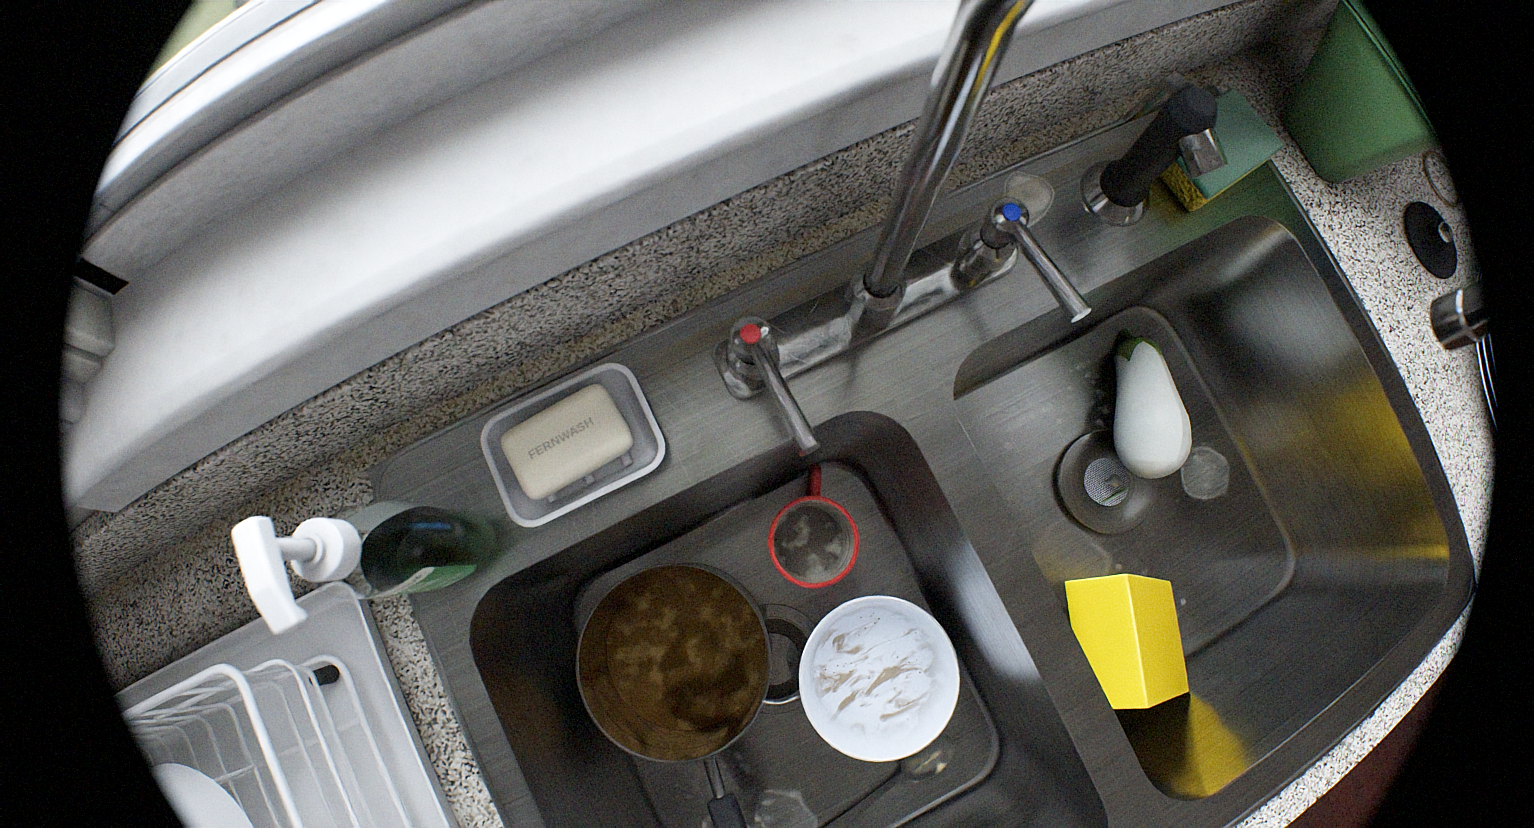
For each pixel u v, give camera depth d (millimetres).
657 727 602
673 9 303
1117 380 653
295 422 391
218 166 254
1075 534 651
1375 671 431
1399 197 518
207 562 449
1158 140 419
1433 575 463
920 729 571
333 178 285
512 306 399
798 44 299
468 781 421
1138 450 597
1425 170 524
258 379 280
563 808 447
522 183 284
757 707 540
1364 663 444
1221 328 628
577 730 532
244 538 255
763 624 551
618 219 371
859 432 538
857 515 654
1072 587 534
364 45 251
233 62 222
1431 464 464
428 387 442
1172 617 577
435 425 471
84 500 326
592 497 442
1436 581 457
